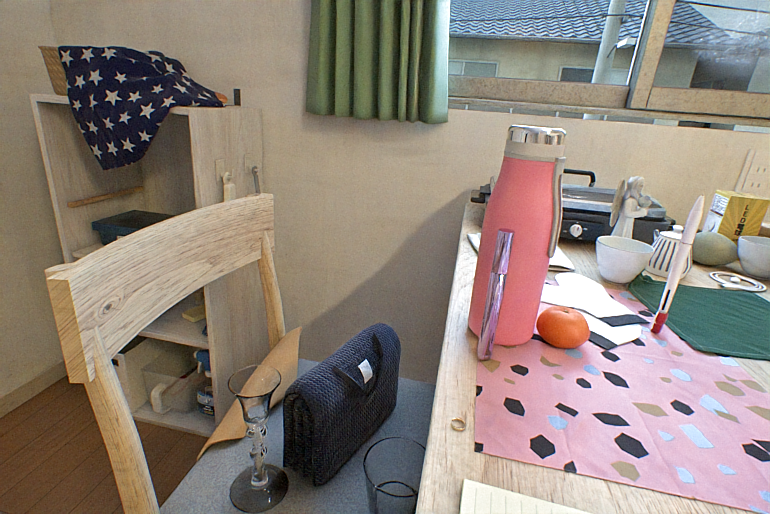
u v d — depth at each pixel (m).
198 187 0.931
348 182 1.169
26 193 1.190
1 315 1.170
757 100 0.956
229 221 0.655
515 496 0.260
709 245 0.720
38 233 1.239
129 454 0.448
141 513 0.473
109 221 1.122
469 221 0.913
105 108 0.894
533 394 0.368
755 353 0.462
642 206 0.669
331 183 1.180
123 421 0.440
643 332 0.490
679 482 0.290
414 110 1.003
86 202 1.094
